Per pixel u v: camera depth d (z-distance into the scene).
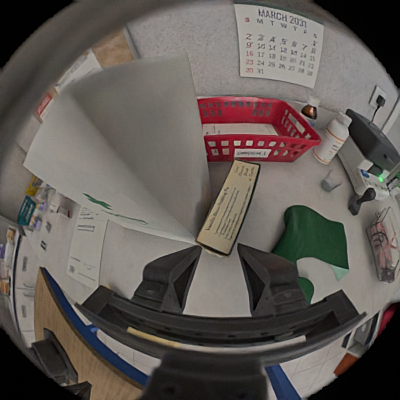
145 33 0.119
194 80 0.250
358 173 0.129
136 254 0.193
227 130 0.299
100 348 0.101
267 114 0.290
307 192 0.183
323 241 0.134
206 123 0.334
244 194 0.114
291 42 0.086
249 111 0.283
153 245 0.196
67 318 0.121
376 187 0.092
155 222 0.106
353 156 0.139
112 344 0.579
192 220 0.109
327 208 0.158
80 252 0.211
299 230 0.153
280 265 0.056
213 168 0.249
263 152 0.205
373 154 0.080
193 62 0.202
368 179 0.110
